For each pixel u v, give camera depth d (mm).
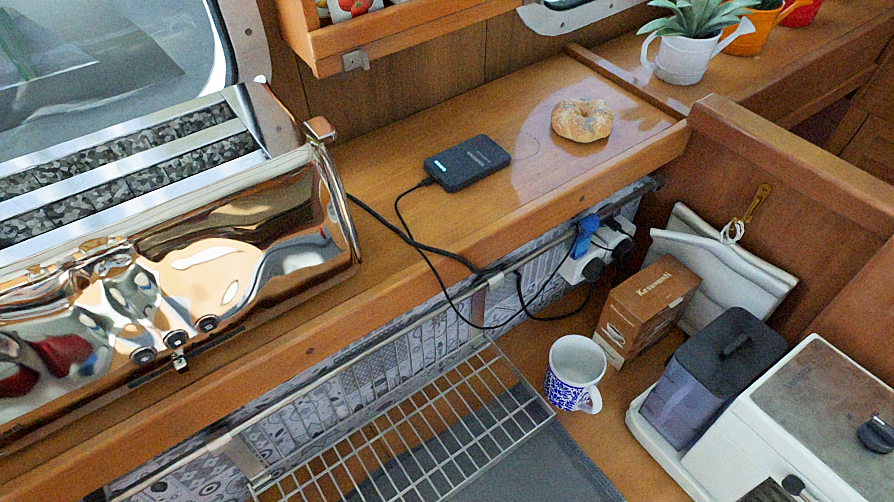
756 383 601
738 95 824
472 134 763
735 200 758
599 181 696
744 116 693
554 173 706
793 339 784
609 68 847
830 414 574
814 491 561
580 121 732
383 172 713
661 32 805
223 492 715
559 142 748
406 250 623
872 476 533
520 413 834
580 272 859
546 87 837
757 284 752
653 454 779
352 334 584
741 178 735
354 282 594
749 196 737
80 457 463
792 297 754
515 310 900
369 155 737
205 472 659
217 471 674
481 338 873
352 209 669
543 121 780
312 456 755
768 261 759
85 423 494
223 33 568
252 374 525
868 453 548
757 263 748
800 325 764
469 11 616
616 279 1008
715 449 666
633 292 804
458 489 729
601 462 790
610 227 835
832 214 655
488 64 825
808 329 689
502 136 759
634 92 820
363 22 544
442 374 834
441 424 831
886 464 541
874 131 1193
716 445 661
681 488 765
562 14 844
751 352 664
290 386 649
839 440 556
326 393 697
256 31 584
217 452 577
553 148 740
